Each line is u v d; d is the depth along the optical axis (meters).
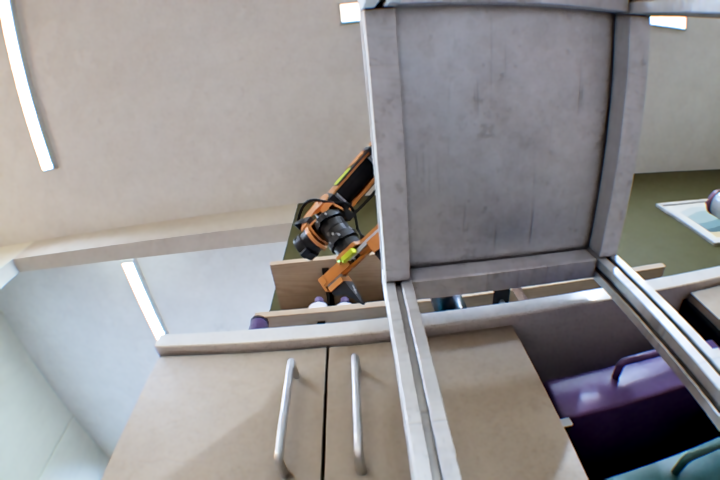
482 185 0.527
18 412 2.917
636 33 0.385
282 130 2.289
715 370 0.324
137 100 2.145
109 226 2.560
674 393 0.443
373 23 0.391
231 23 1.965
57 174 2.344
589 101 0.467
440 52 0.441
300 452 0.428
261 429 0.462
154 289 2.835
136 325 3.015
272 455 0.426
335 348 0.588
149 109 2.179
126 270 2.691
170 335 0.625
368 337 0.593
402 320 0.480
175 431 0.462
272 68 2.106
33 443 3.001
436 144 0.498
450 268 0.574
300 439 0.445
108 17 1.877
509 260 0.575
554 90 0.461
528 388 0.469
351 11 1.922
